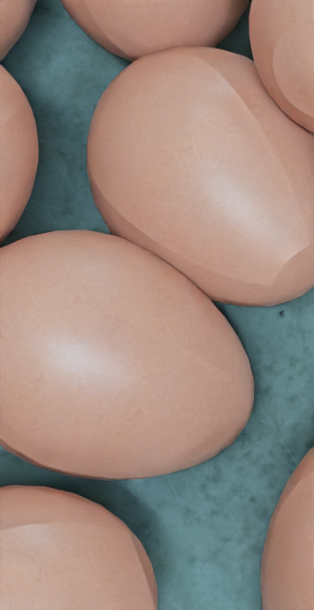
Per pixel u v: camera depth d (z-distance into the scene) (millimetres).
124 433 330
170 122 345
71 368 323
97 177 361
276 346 386
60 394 324
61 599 304
